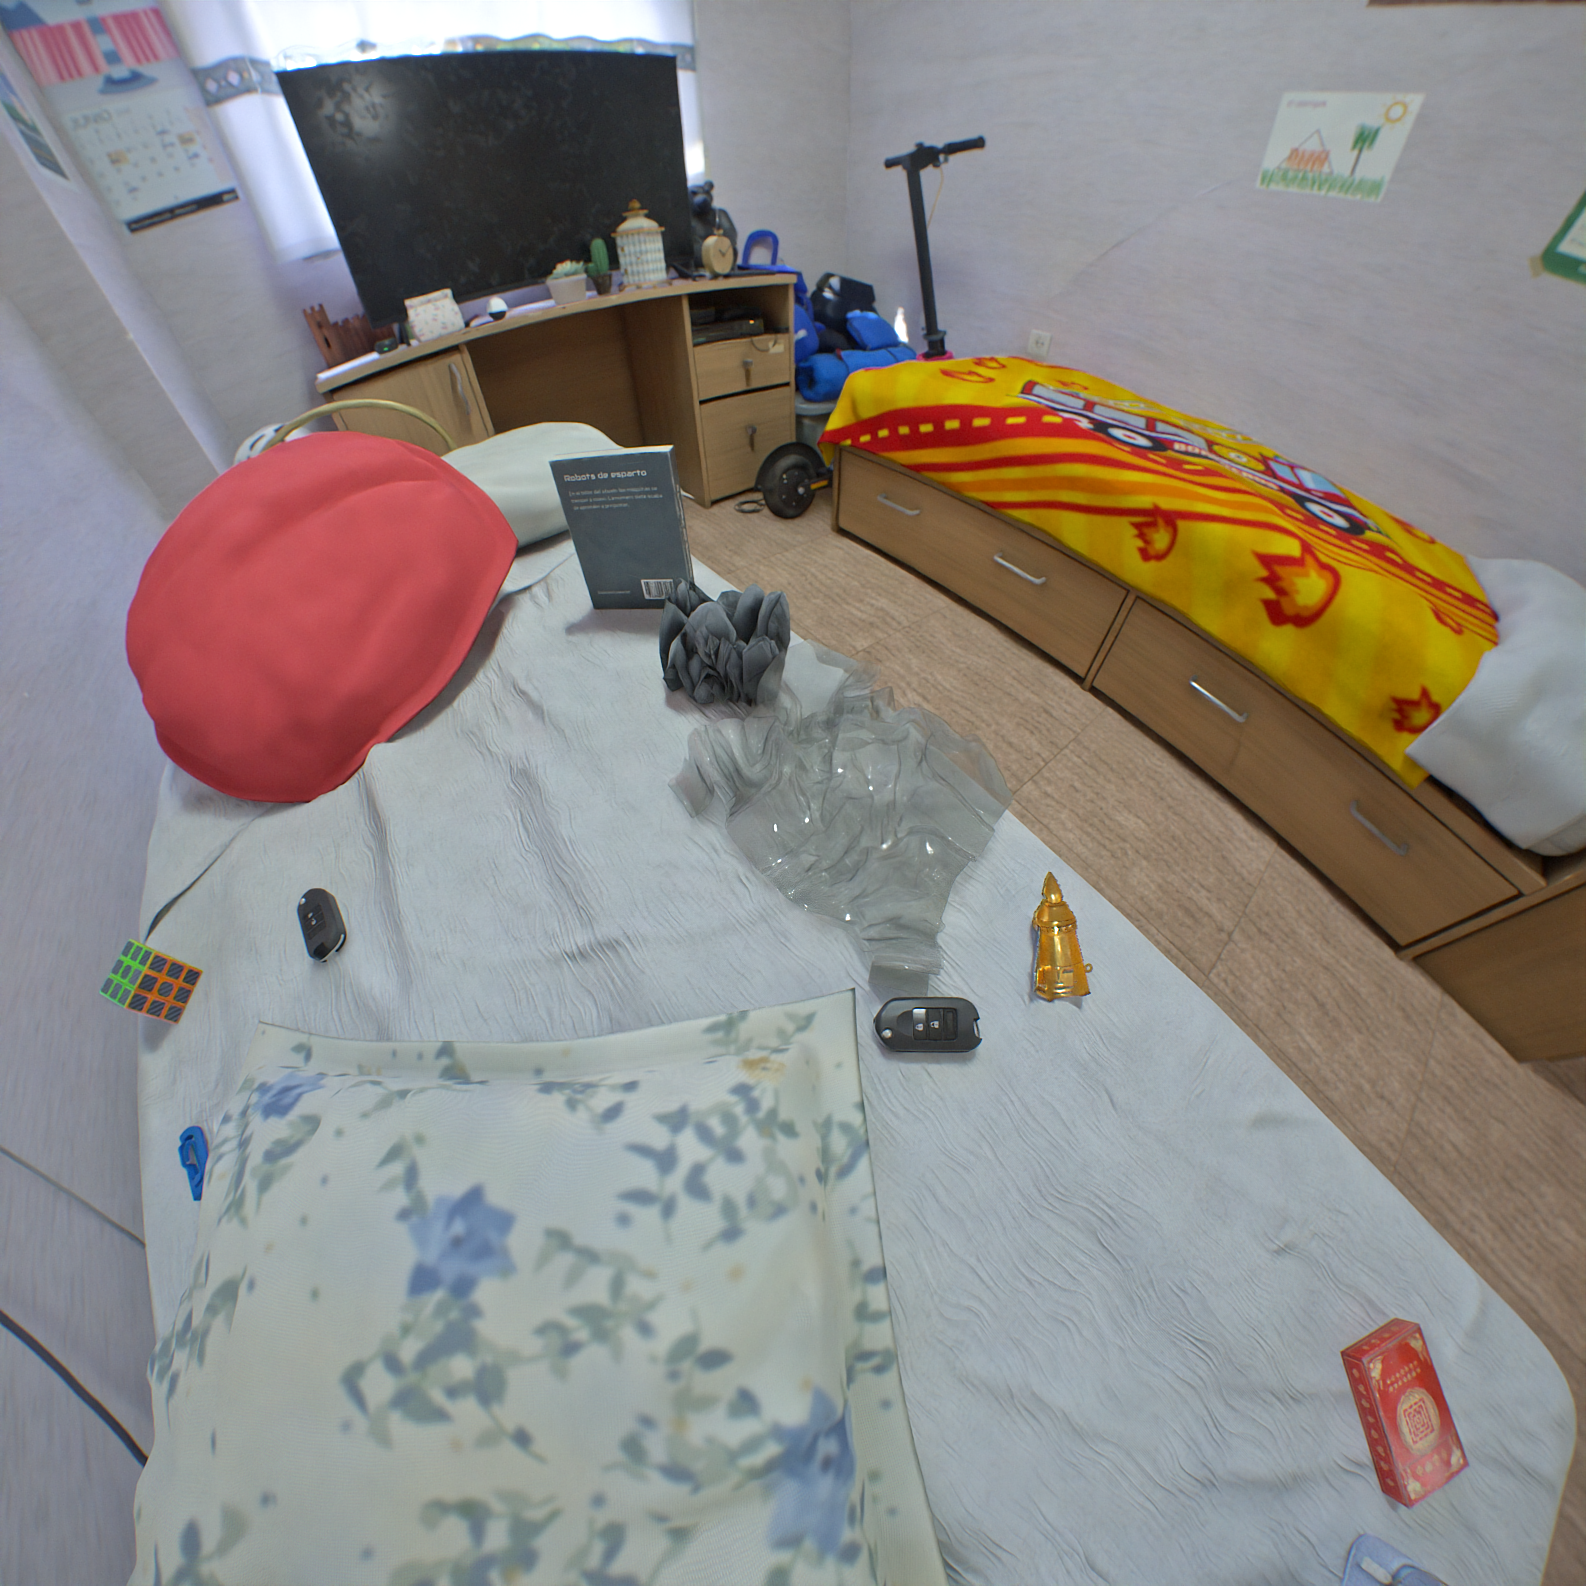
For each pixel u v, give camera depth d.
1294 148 0.587
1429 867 0.599
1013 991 0.345
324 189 0.629
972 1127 0.292
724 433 1.551
